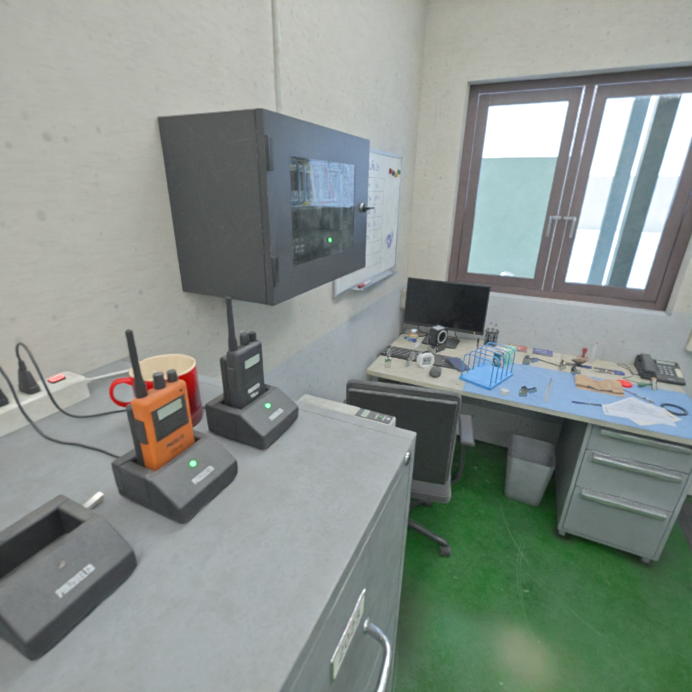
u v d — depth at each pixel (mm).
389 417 1306
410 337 2460
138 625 315
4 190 583
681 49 1720
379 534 469
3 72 559
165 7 760
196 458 442
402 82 1933
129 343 374
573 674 1437
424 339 2498
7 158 580
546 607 1667
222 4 880
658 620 1623
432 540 1977
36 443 534
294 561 371
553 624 1602
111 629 312
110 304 764
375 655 583
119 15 686
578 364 2157
